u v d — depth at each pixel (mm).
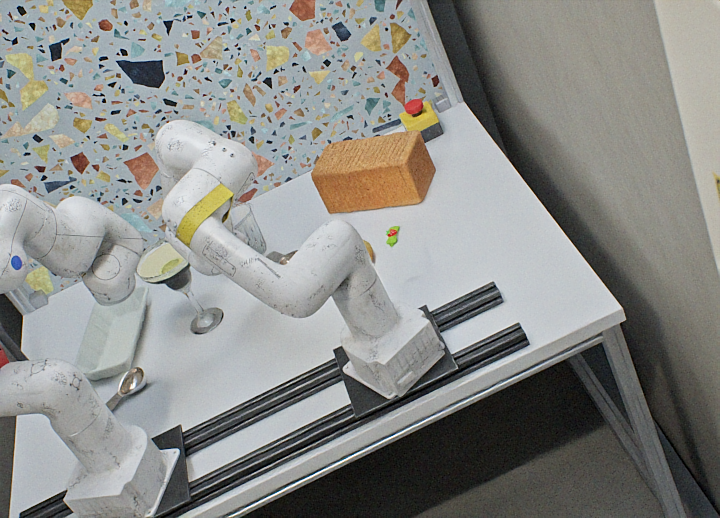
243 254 1482
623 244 1822
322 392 1768
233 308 2049
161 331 2083
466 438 2541
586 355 2596
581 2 1386
